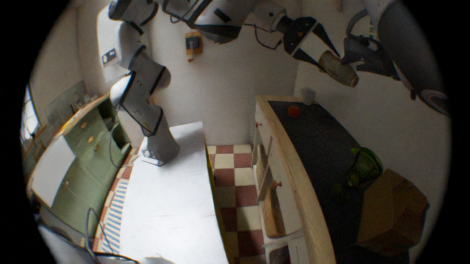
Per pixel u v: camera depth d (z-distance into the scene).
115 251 0.425
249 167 1.264
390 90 0.196
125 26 0.185
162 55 0.808
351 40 0.083
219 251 0.259
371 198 0.170
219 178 1.161
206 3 0.159
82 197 0.447
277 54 0.881
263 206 0.840
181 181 0.438
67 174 0.322
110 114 1.054
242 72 0.989
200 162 0.512
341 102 0.528
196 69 0.942
